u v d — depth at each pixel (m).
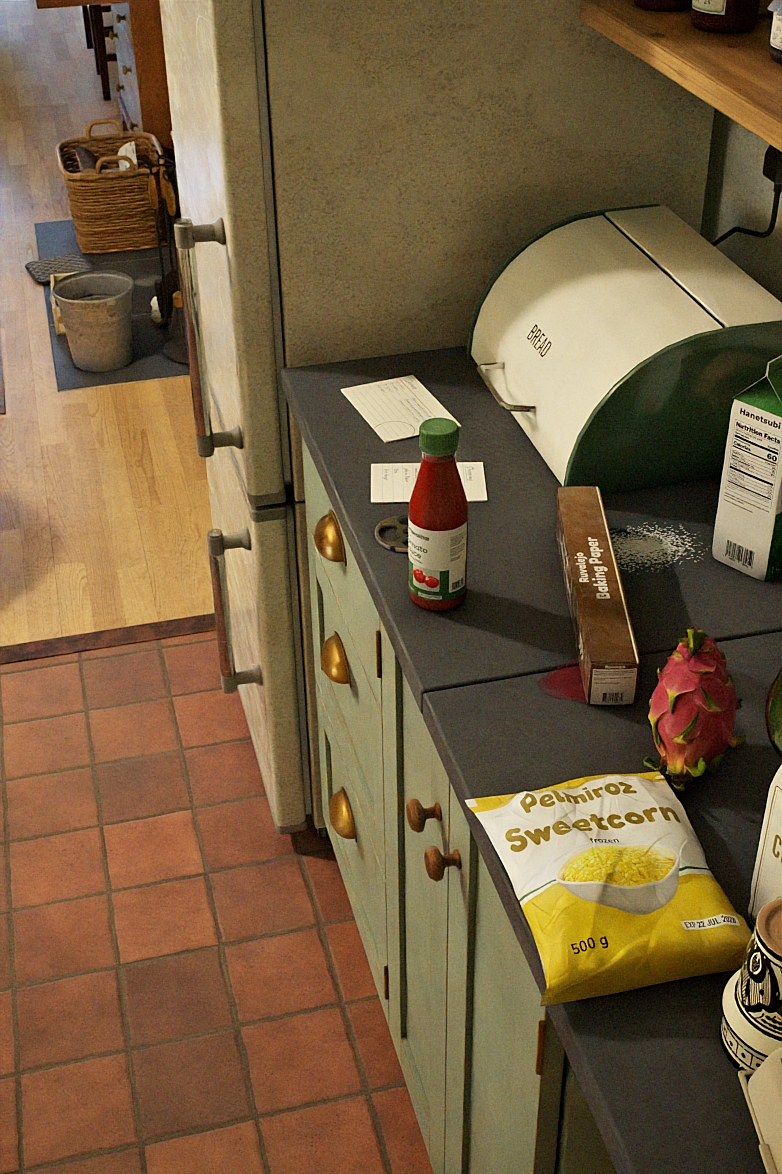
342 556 1.734
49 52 6.701
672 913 1.038
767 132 1.311
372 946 2.033
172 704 2.732
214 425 2.354
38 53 6.689
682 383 1.535
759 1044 0.942
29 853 2.412
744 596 1.430
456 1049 1.529
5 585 3.071
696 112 1.851
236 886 2.343
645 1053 0.984
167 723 2.686
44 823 2.471
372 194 1.803
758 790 1.199
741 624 1.391
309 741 2.291
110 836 2.442
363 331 1.906
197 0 1.725
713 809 1.181
